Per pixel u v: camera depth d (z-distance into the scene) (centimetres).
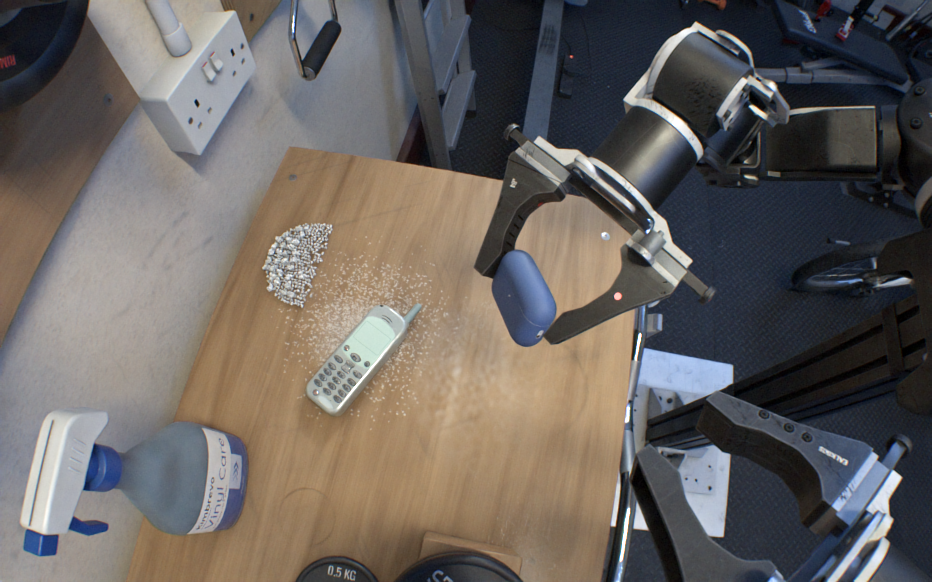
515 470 46.5
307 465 46.5
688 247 156.4
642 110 26.4
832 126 33.1
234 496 41.6
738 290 149.3
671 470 18.1
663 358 91.1
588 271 56.2
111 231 39.3
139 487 28.9
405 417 48.9
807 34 153.6
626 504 61.8
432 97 122.6
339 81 87.5
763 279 151.2
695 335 142.4
